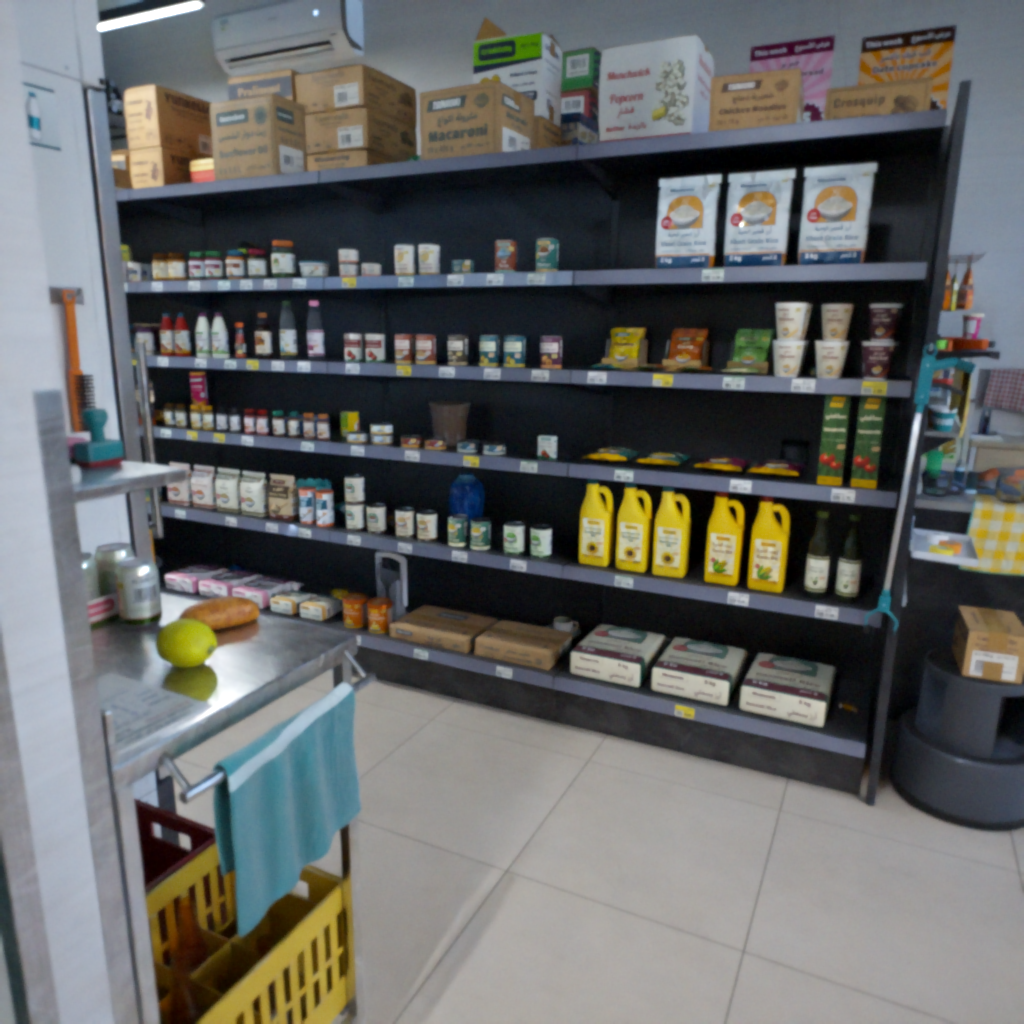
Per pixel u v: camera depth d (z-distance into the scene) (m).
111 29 6.074
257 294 3.529
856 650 2.692
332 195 3.142
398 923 1.835
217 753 2.560
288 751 1.102
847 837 2.168
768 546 2.386
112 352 1.628
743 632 2.855
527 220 2.898
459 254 3.048
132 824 0.945
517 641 2.863
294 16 5.075
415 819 2.226
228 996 1.172
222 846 1.040
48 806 0.828
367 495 3.487
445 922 1.840
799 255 2.215
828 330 2.319
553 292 2.910
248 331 3.596
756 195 2.235
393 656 3.052
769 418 2.662
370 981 1.670
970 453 3.734
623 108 2.729
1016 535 2.356
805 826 2.215
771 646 2.820
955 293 2.545
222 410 3.319
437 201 3.043
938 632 2.533
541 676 2.732
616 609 3.062
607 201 2.754
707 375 2.353
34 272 0.752
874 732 2.279
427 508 3.358
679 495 2.518
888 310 2.230
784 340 2.277
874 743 2.273
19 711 0.787
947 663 2.295
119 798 0.924
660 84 2.660
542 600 3.200
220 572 3.641
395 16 5.015
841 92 2.570
